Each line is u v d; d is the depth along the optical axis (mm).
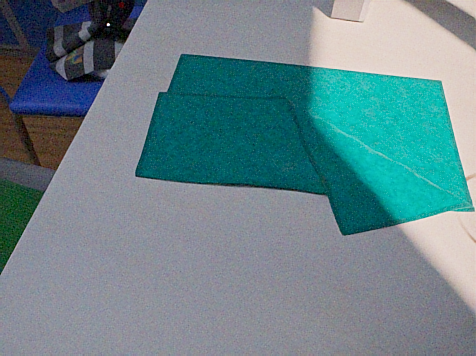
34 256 341
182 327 307
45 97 843
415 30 552
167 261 340
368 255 345
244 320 310
